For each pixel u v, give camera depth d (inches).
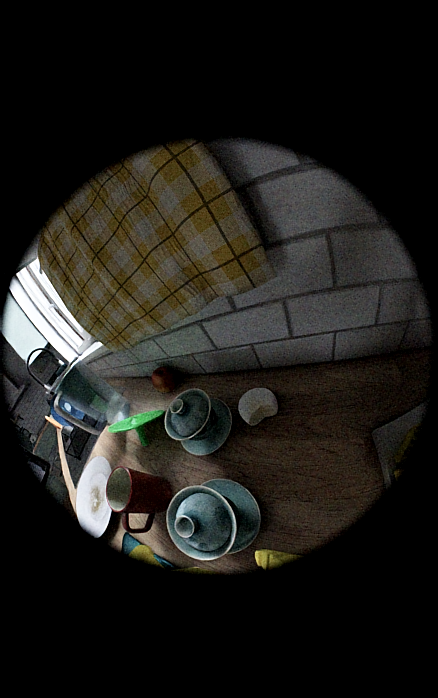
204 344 12.02
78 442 17.36
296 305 7.39
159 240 4.49
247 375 12.84
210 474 8.19
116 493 6.37
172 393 15.89
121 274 5.53
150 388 18.74
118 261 5.12
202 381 15.01
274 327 8.95
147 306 6.70
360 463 4.54
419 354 5.04
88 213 3.23
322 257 5.09
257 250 4.03
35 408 58.42
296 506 4.81
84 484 10.29
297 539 3.38
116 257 4.97
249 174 3.33
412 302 3.88
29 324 27.04
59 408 8.93
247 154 2.60
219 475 7.93
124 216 3.61
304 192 3.29
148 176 2.40
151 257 4.91
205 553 2.95
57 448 38.97
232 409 11.18
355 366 8.21
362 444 5.11
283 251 5.56
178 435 8.39
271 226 4.89
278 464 6.96
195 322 10.60
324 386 8.72
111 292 6.66
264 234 5.31
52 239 3.98
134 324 8.34
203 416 8.46
